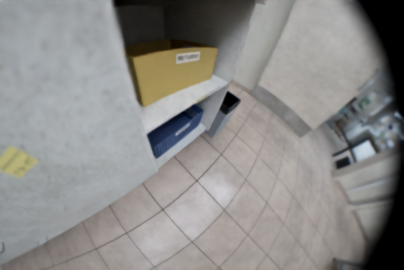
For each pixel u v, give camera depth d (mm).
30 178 92
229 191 570
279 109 829
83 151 155
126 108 161
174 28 373
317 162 457
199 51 242
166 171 694
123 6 225
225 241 391
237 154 708
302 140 666
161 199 596
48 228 212
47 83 60
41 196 126
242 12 132
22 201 88
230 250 348
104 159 210
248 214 455
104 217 529
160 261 368
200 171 673
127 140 221
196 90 338
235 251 335
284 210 378
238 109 984
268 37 475
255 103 1052
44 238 237
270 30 403
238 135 801
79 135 131
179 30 366
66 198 195
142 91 254
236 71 1127
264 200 476
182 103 300
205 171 671
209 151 747
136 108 178
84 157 165
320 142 573
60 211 208
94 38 63
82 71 80
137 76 213
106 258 363
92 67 84
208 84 364
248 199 512
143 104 290
